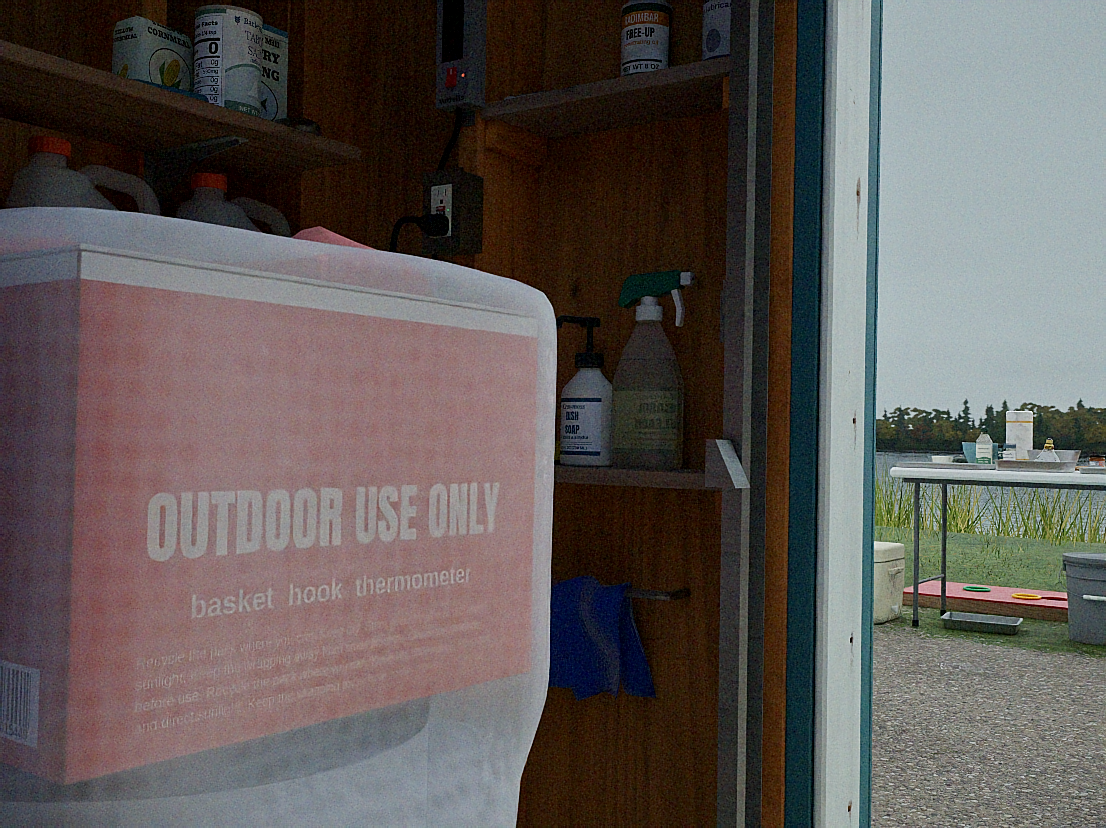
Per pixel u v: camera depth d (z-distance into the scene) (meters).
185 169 1.521
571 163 1.615
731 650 1.205
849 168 1.288
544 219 1.640
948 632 5.213
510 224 1.589
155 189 1.557
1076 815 2.691
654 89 1.391
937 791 2.847
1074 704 3.838
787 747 1.254
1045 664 4.522
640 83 1.387
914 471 5.312
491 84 1.554
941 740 3.333
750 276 1.209
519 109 1.494
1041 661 4.583
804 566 1.248
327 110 1.772
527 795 1.628
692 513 1.487
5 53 1.172
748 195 1.210
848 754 1.293
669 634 1.502
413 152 1.792
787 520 1.263
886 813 2.670
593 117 1.518
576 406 1.498
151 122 1.401
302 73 1.739
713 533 1.469
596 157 1.591
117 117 1.382
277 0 1.776
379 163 1.834
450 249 1.490
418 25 1.793
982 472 5.138
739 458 1.205
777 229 1.277
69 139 1.618
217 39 1.441
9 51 1.176
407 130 1.801
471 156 1.540
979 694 3.954
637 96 1.420
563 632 1.520
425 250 1.515
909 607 5.988
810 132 1.259
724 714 1.207
